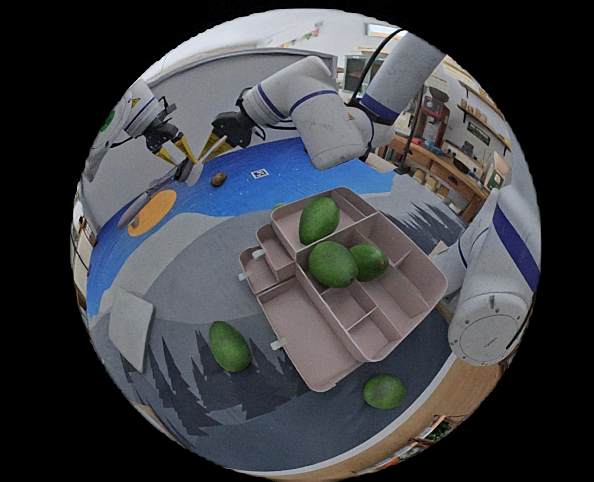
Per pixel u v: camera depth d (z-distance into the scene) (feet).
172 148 2.009
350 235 1.085
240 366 0.704
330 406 0.685
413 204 1.920
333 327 0.841
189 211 1.683
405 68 0.417
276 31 4.284
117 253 1.229
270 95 0.694
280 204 1.399
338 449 0.436
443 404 1.703
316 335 0.966
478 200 2.605
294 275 1.086
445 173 3.184
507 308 0.202
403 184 2.237
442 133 3.223
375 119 0.794
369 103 0.766
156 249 1.324
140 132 0.557
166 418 0.328
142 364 0.584
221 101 1.946
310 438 0.521
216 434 0.430
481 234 0.583
